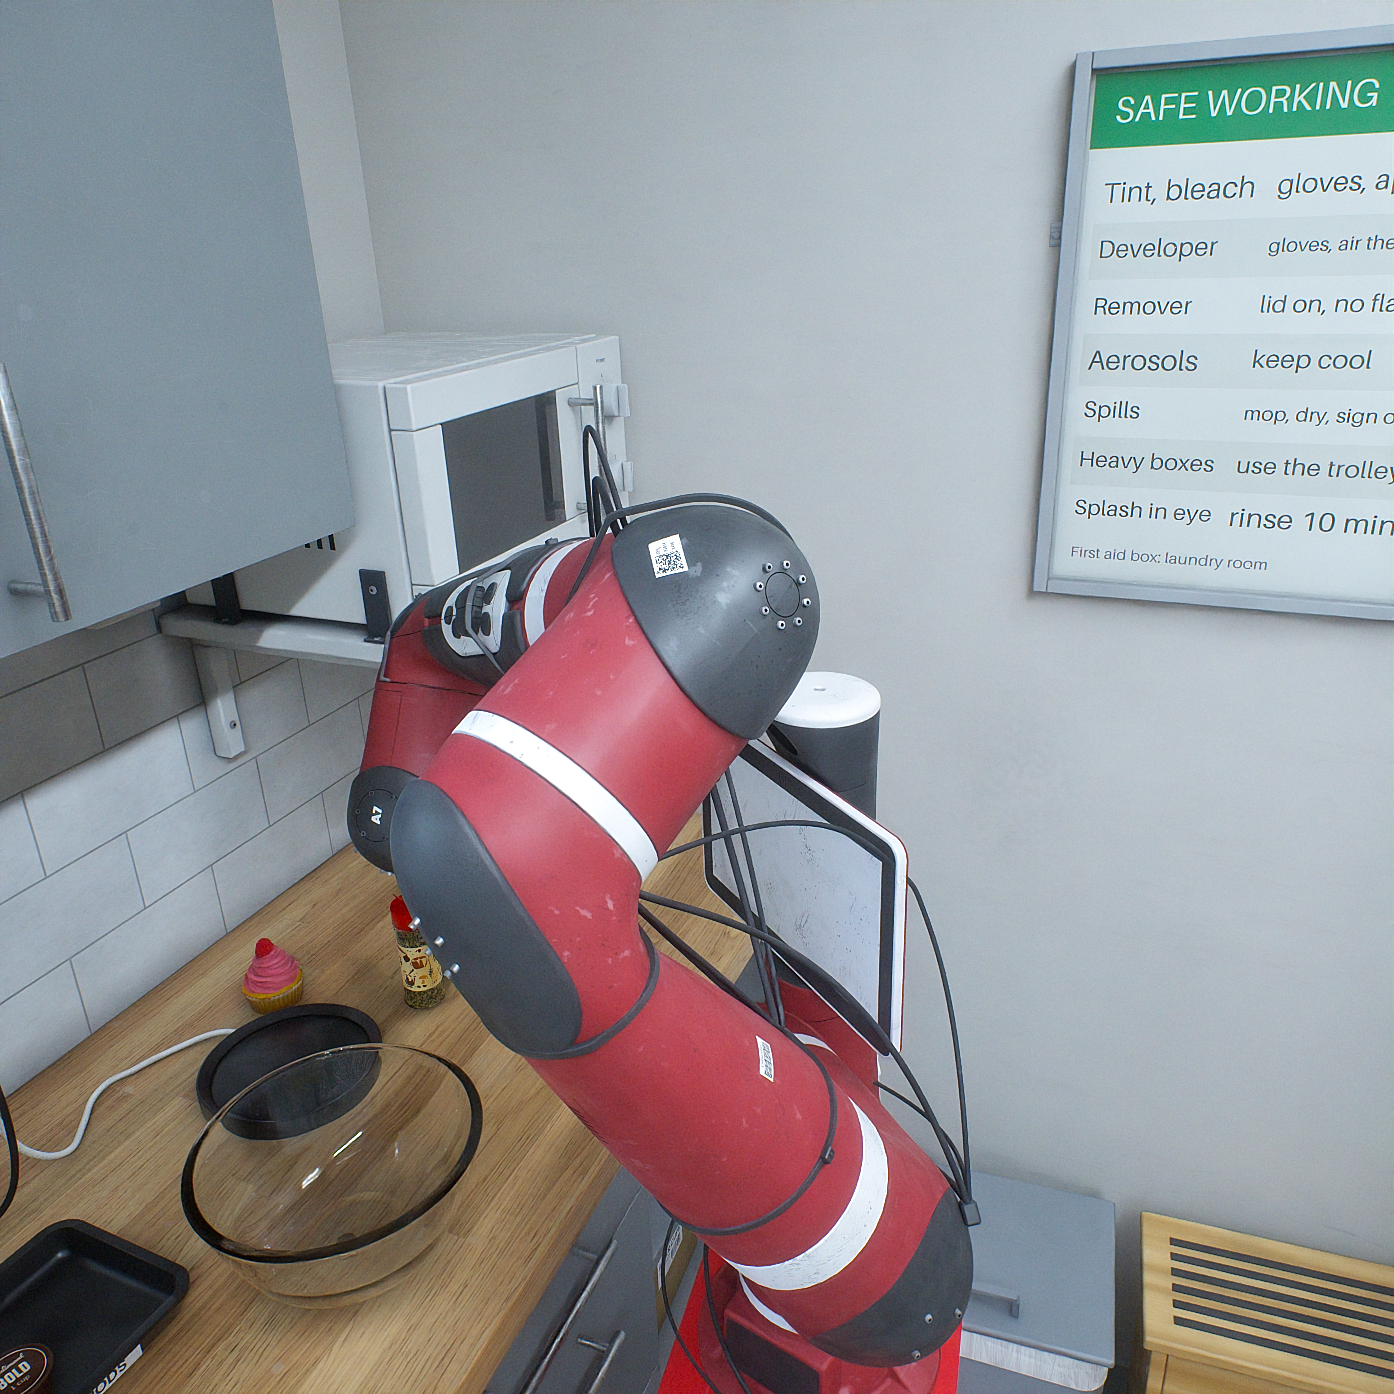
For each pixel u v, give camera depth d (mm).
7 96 752
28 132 767
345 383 1100
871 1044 766
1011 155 1233
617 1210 1236
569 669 471
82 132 803
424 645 804
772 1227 564
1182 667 1360
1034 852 1520
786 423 1434
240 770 1438
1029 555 1380
